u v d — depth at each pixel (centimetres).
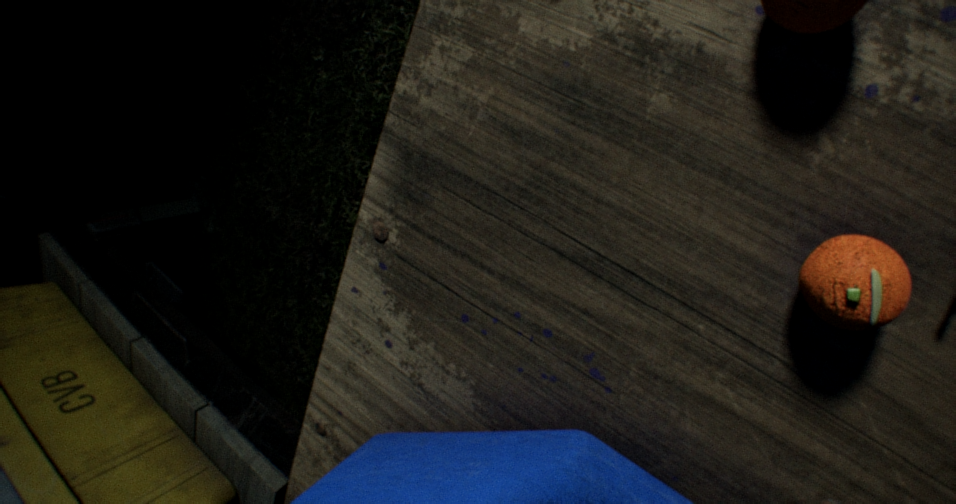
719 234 22.0
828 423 21.7
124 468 49.1
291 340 136.7
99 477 46.8
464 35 25.5
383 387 36.2
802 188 19.9
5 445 43.0
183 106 132.7
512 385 30.2
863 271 16.6
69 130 168.8
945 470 19.6
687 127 21.5
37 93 177.3
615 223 24.3
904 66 17.0
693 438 25.3
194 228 145.4
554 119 24.4
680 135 21.7
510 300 28.6
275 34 107.3
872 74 17.6
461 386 32.3
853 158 18.6
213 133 128.7
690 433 25.3
